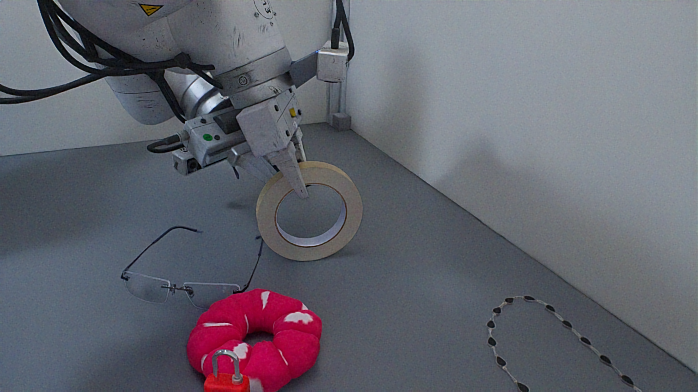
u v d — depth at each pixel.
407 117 0.798
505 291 0.540
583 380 0.432
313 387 0.410
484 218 0.670
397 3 0.771
